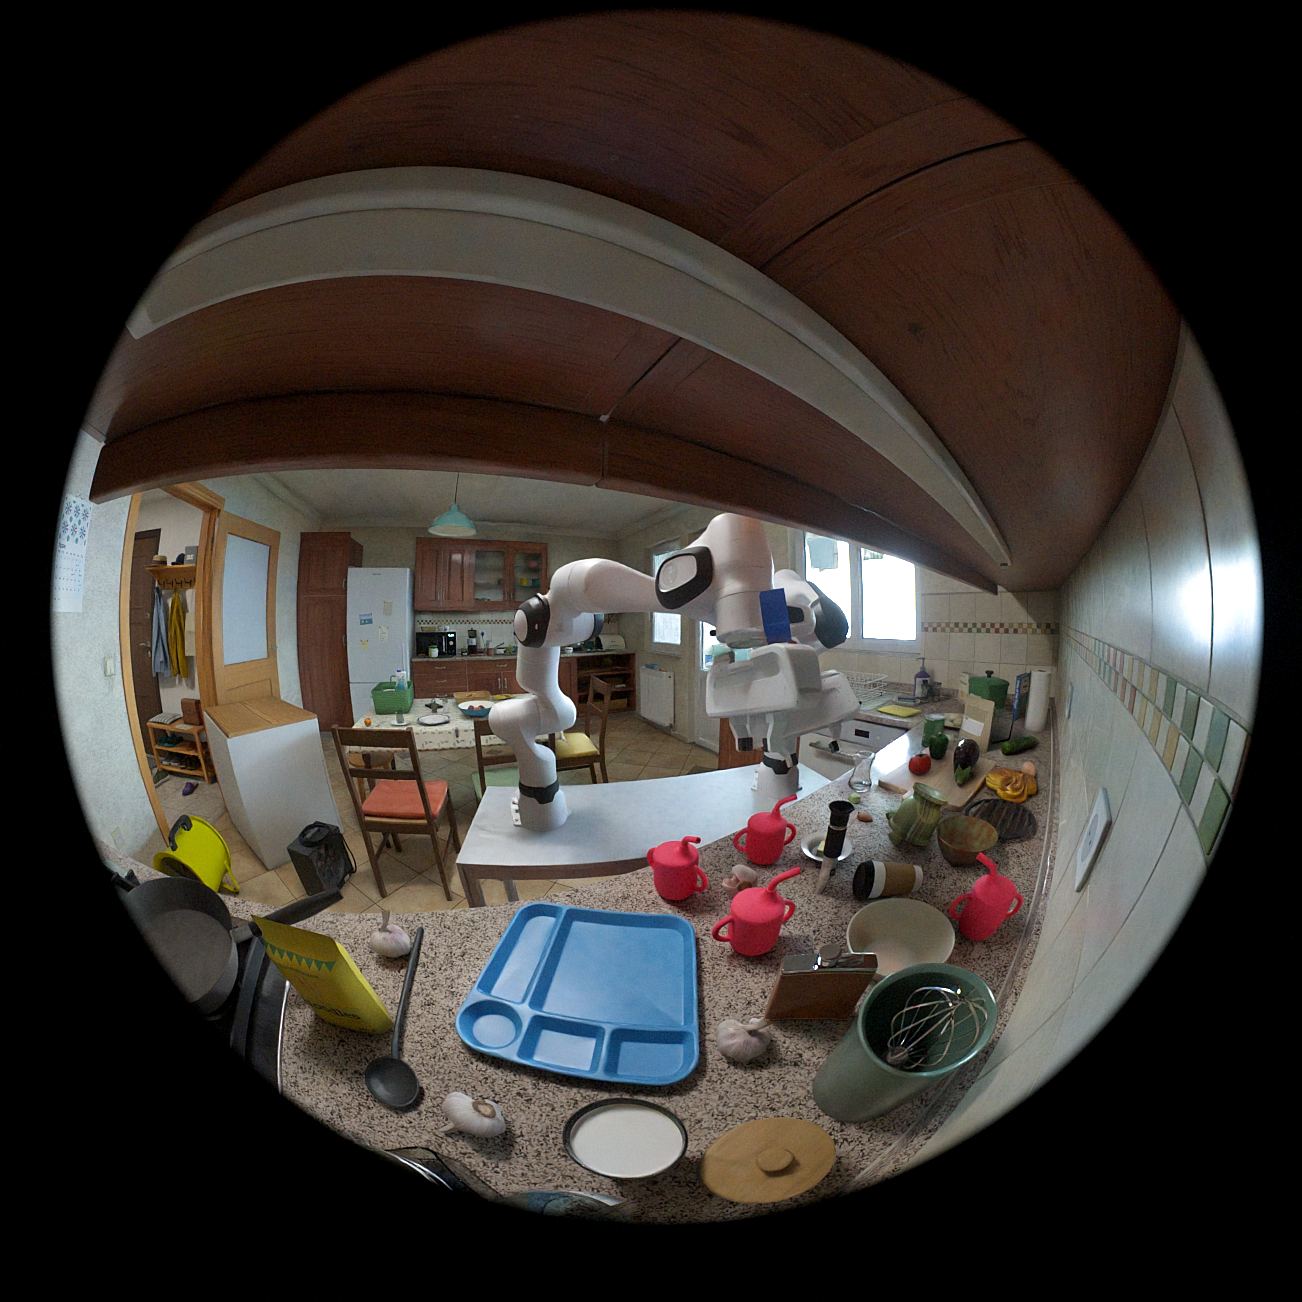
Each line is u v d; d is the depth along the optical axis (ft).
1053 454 0.441
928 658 5.348
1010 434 0.450
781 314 0.279
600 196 0.168
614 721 14.653
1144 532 0.302
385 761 5.610
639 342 0.412
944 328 0.273
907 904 1.010
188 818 1.378
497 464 0.531
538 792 2.942
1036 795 1.553
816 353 0.329
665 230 0.202
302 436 0.344
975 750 2.194
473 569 12.604
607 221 0.174
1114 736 0.494
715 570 1.544
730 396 0.547
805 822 2.141
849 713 1.687
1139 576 0.368
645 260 0.214
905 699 4.844
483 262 0.189
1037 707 2.658
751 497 0.819
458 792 7.498
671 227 0.205
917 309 0.261
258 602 5.424
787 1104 0.302
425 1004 0.610
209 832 1.682
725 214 0.195
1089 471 0.420
